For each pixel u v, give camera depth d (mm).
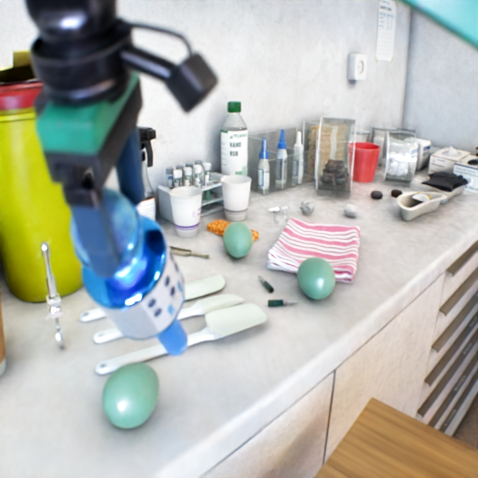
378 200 1155
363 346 724
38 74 200
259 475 584
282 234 871
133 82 250
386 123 1760
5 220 614
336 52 1403
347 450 519
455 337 1221
